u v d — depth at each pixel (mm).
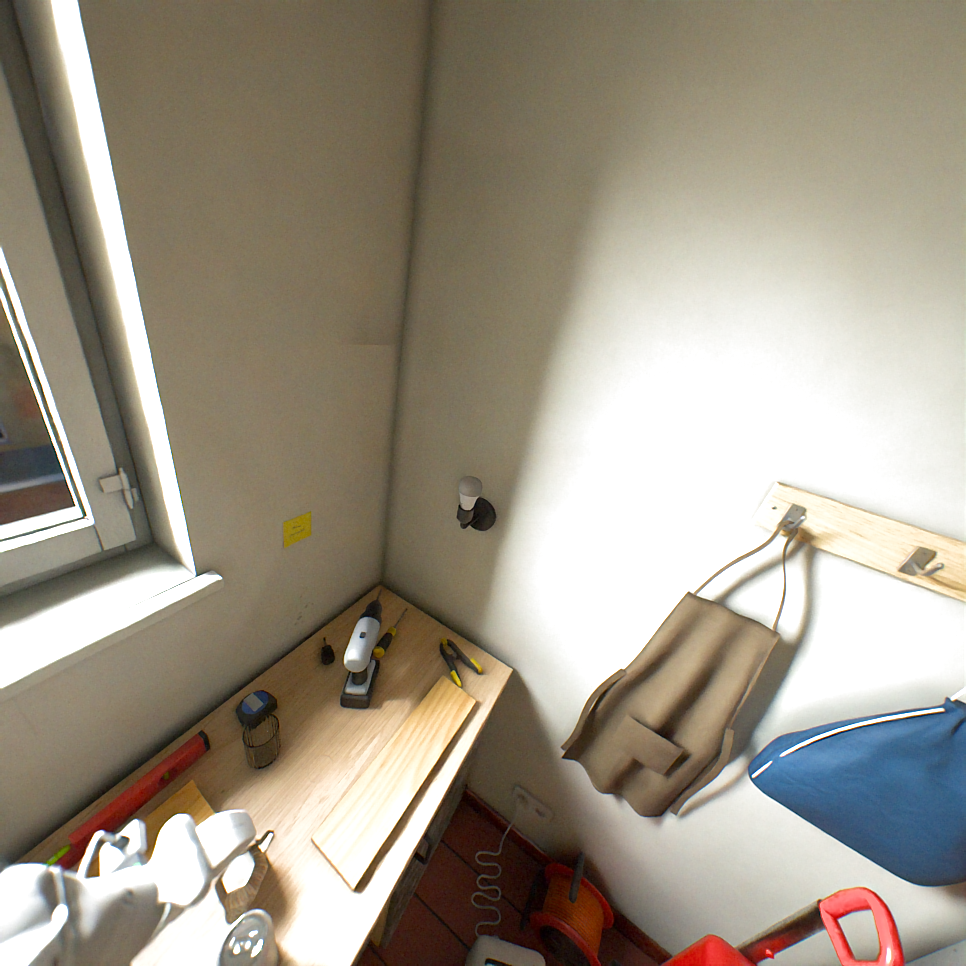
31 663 512
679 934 1133
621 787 1030
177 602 649
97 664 608
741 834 914
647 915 1179
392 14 634
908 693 654
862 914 822
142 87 422
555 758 1166
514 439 887
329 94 594
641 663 844
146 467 656
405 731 870
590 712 981
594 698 940
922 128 464
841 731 665
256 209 565
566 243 702
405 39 670
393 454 1106
